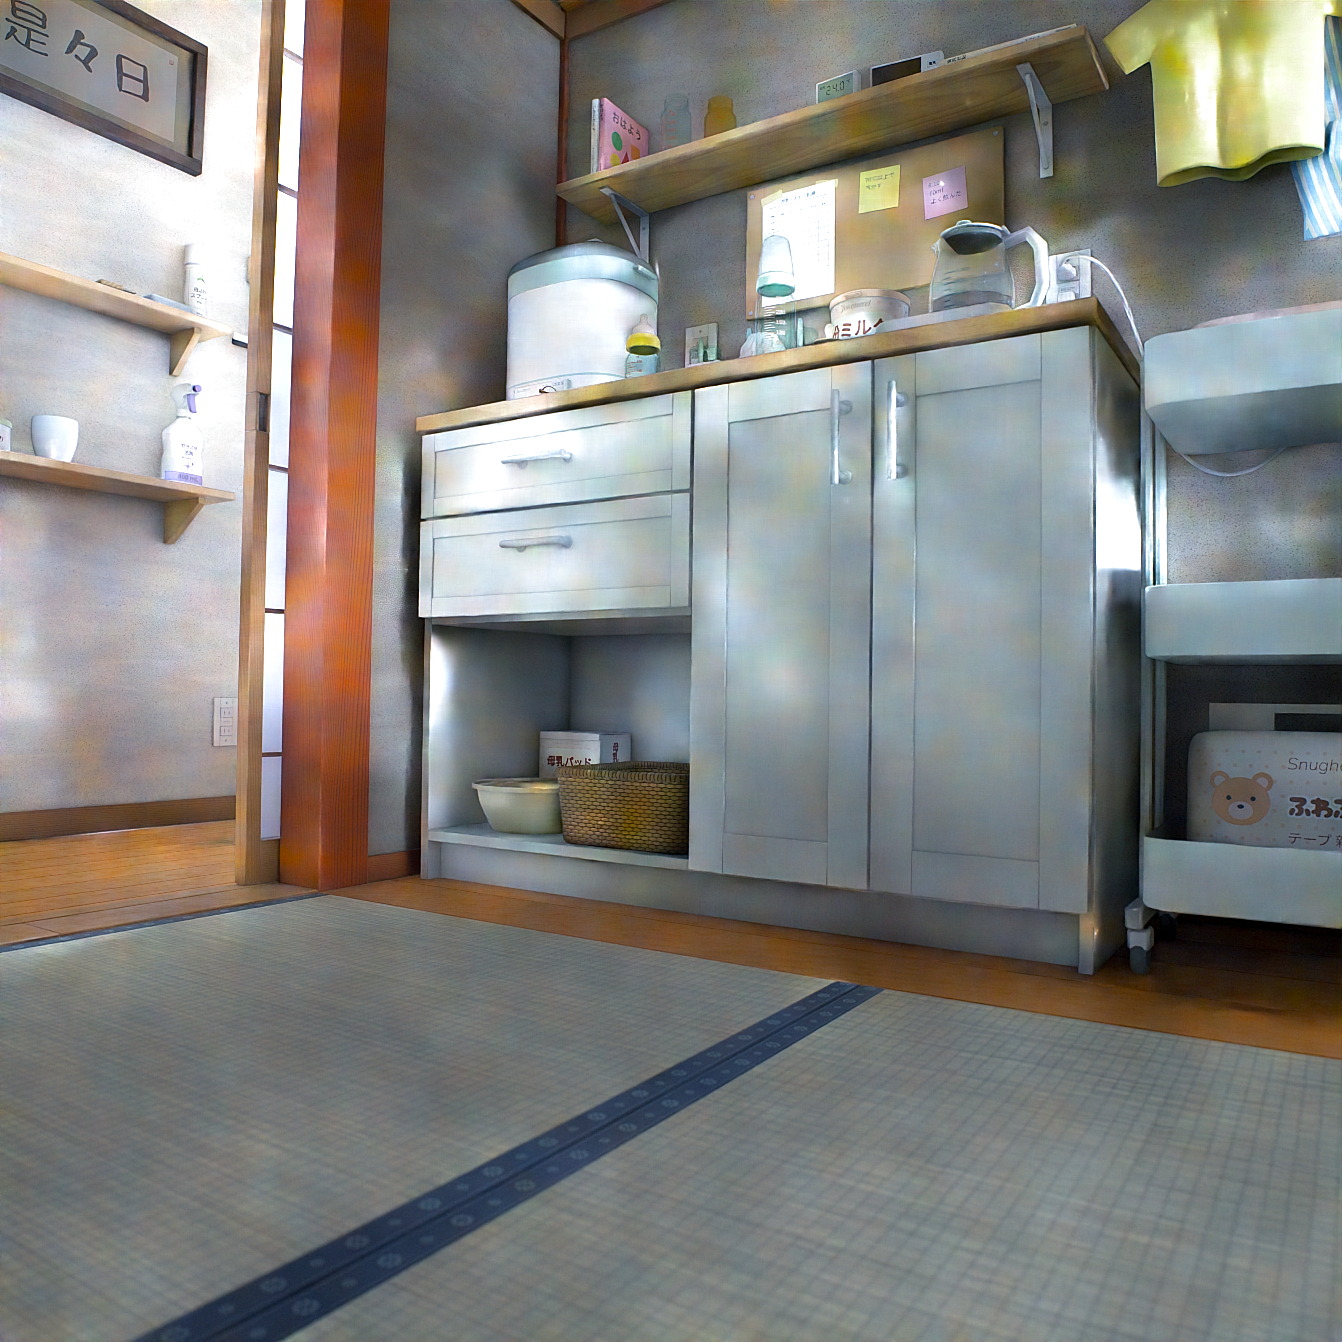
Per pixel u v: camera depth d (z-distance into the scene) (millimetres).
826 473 1471
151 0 2496
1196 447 1464
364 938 1430
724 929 1519
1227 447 1459
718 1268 611
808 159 1925
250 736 1771
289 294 1867
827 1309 570
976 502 1356
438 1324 550
